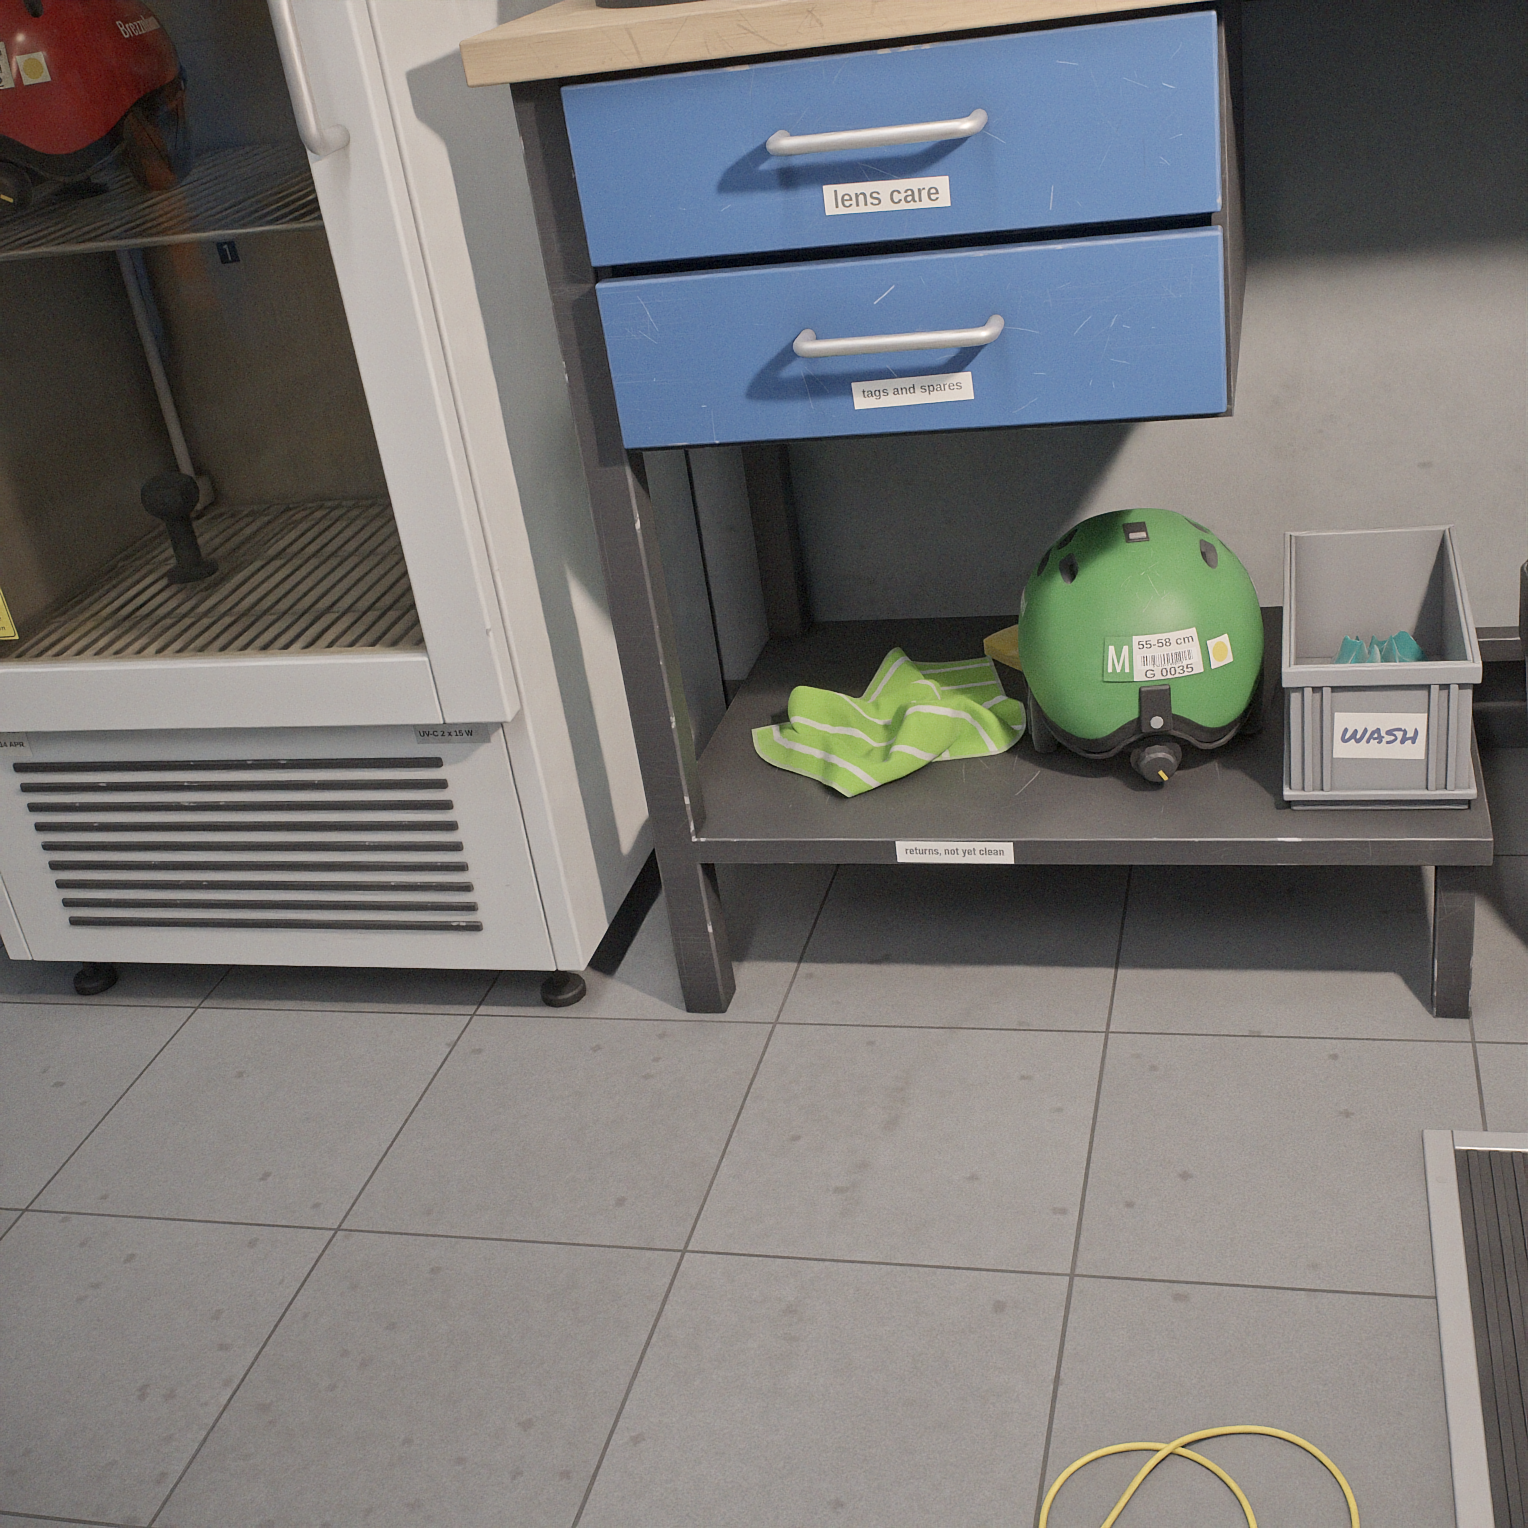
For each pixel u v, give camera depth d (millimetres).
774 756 1748
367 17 1332
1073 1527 1178
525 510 1592
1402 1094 1500
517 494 1576
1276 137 1735
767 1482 1243
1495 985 1609
